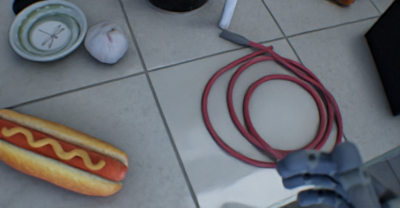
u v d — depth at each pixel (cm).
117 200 31.6
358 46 45.7
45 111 35.0
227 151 35.2
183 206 32.2
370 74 43.5
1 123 28.7
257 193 33.8
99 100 36.5
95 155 28.7
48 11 39.8
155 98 37.6
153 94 37.9
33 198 30.5
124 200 31.7
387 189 19.6
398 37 39.2
